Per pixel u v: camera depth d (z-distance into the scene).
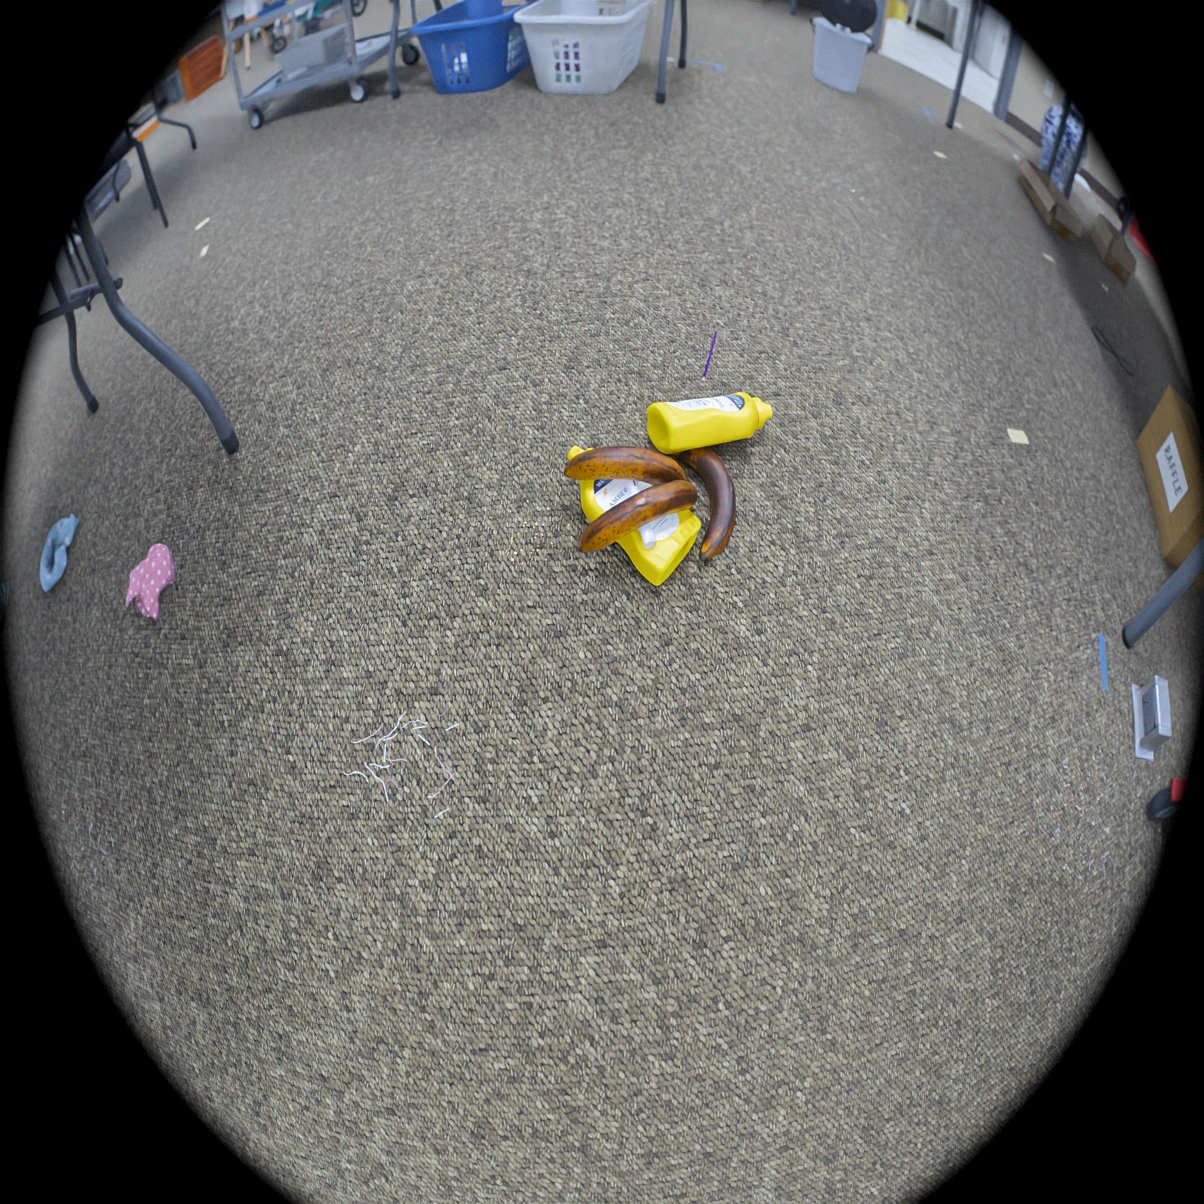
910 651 0.705
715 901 0.578
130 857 0.536
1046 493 0.837
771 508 0.801
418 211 1.168
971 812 0.602
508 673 0.694
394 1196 0.388
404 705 0.673
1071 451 0.894
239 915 0.535
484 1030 0.509
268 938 0.528
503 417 0.869
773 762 0.647
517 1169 0.428
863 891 0.572
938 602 0.737
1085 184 2.027
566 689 0.686
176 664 0.679
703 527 0.785
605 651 0.708
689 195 1.184
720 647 0.710
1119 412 0.986
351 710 0.667
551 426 0.860
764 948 0.551
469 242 1.091
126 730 0.623
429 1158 0.424
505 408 0.877
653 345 0.941
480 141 1.341
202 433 0.880
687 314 0.980
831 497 0.812
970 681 0.683
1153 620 0.608
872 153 1.434
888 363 0.952
